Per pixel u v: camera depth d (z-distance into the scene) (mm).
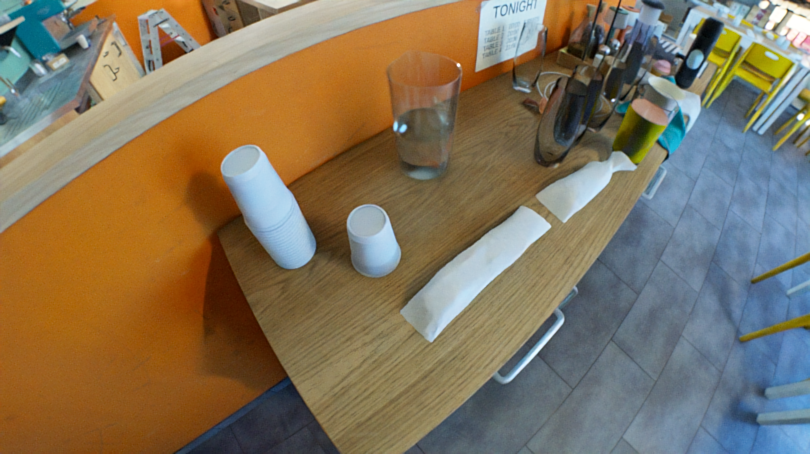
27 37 1326
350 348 366
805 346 968
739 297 1184
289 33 351
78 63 1340
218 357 706
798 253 1287
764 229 1417
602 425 959
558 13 715
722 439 829
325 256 444
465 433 1002
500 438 980
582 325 1213
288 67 393
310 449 974
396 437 302
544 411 1023
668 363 1059
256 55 340
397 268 429
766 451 757
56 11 1376
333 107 494
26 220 242
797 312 1078
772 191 1609
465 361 352
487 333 370
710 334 1100
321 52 411
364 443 299
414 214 481
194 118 345
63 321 339
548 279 408
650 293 1263
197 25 3241
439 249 444
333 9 398
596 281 1328
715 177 1701
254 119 410
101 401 484
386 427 309
